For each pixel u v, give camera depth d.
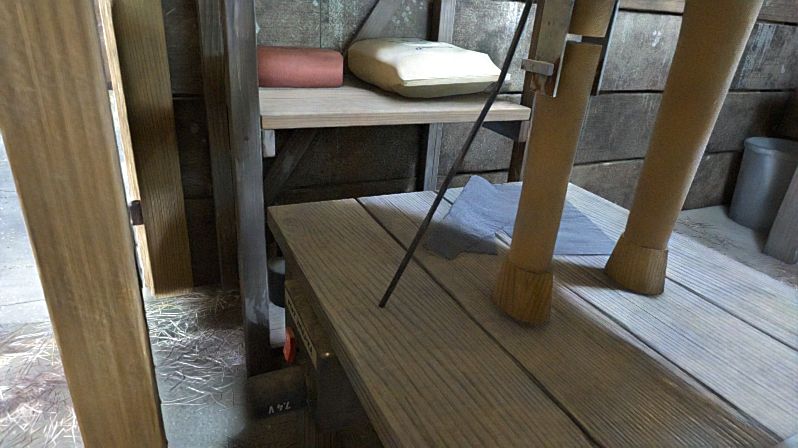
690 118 0.439
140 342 0.142
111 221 0.125
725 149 1.856
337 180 1.231
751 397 0.382
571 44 0.359
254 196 0.731
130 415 0.149
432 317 0.449
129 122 0.967
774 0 1.637
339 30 1.087
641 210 0.492
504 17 1.244
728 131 1.820
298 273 0.529
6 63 0.103
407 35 1.157
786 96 1.883
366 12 1.096
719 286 0.541
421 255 0.558
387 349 0.404
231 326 1.064
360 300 0.466
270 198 1.152
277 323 0.920
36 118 0.109
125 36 0.908
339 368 0.449
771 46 1.726
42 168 0.113
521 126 0.889
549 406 0.358
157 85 0.961
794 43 1.773
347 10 1.077
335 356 0.441
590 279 0.535
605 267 0.552
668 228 0.485
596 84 0.386
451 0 1.118
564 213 0.699
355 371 0.387
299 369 0.474
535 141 0.403
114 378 0.142
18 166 0.111
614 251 0.534
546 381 0.382
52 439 0.774
